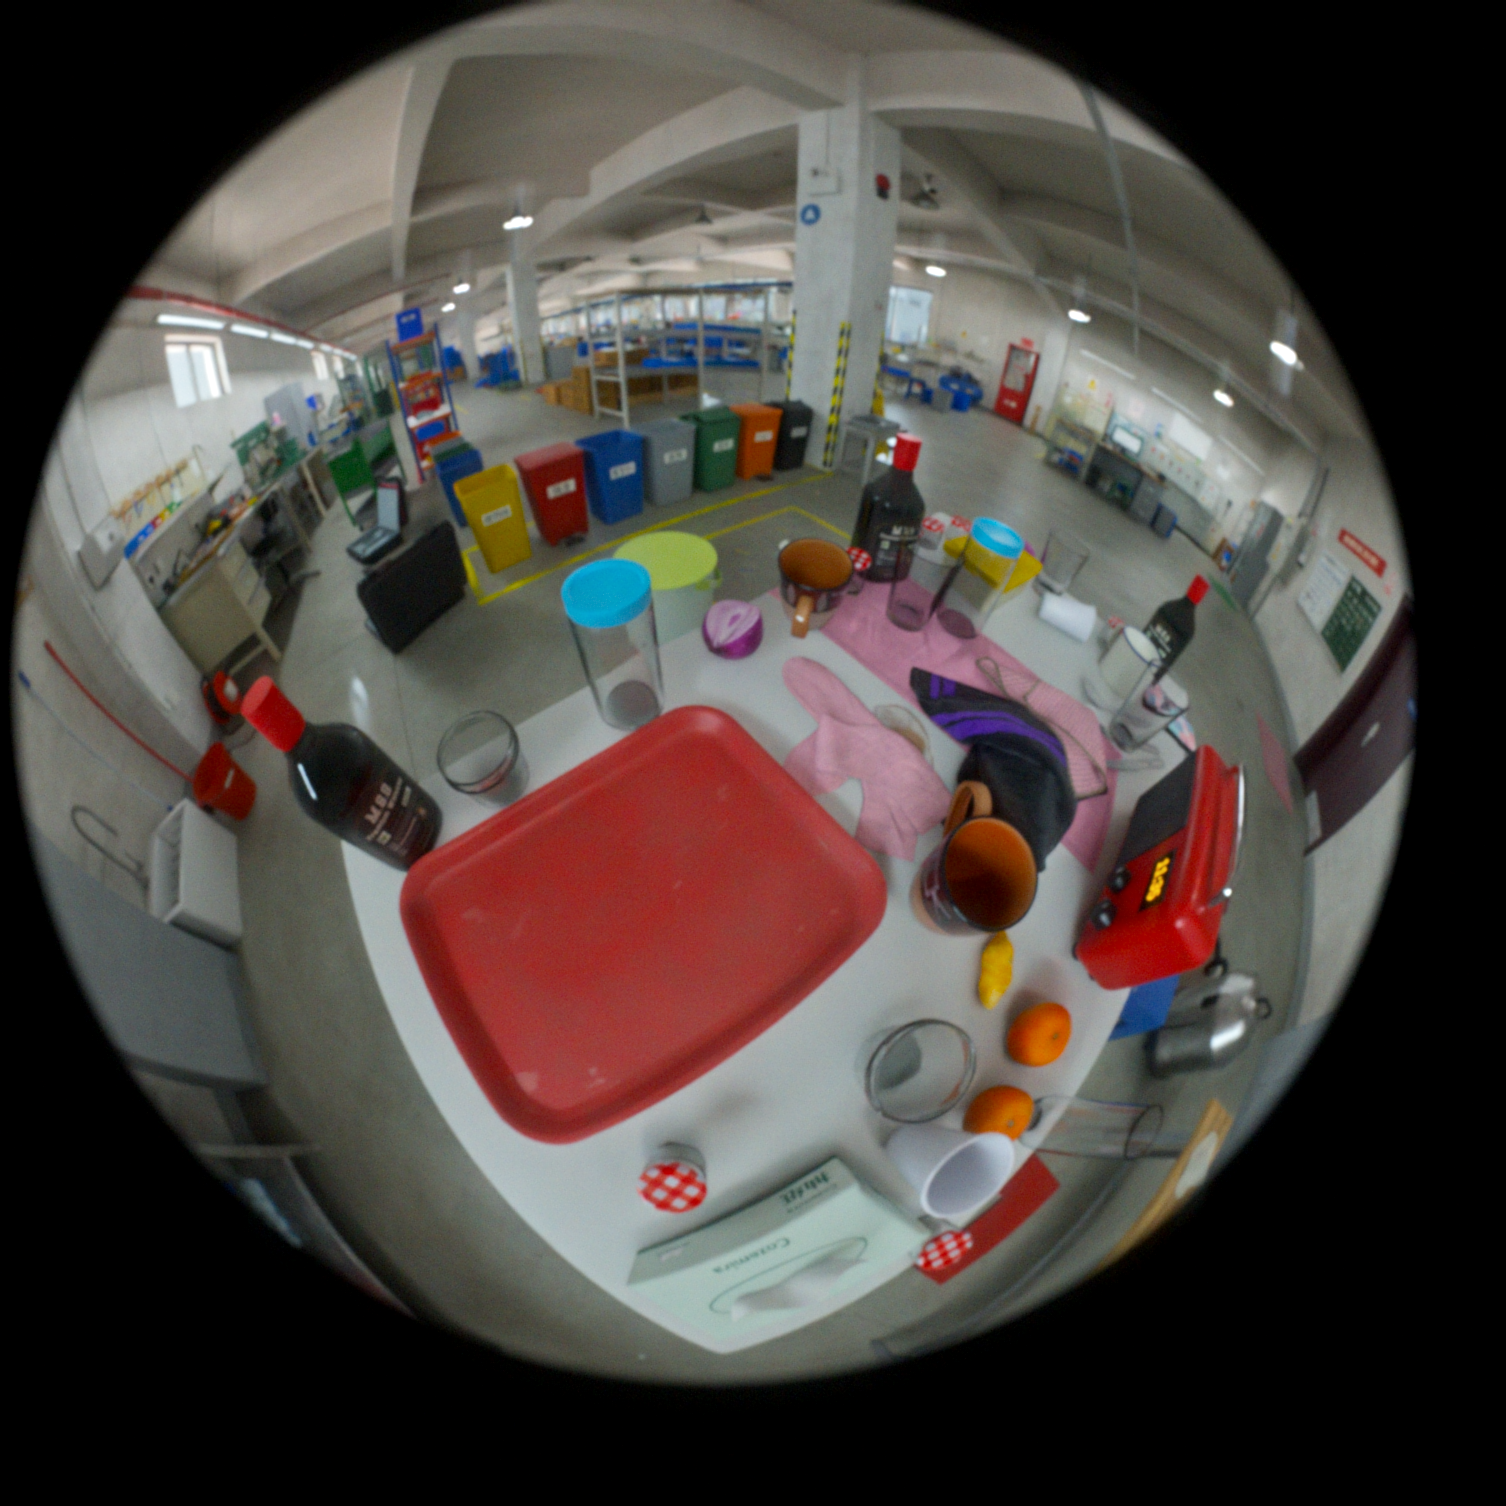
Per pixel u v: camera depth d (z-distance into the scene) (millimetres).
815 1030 236
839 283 1724
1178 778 237
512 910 290
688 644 502
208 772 792
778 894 310
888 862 328
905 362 5621
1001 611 568
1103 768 340
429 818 311
